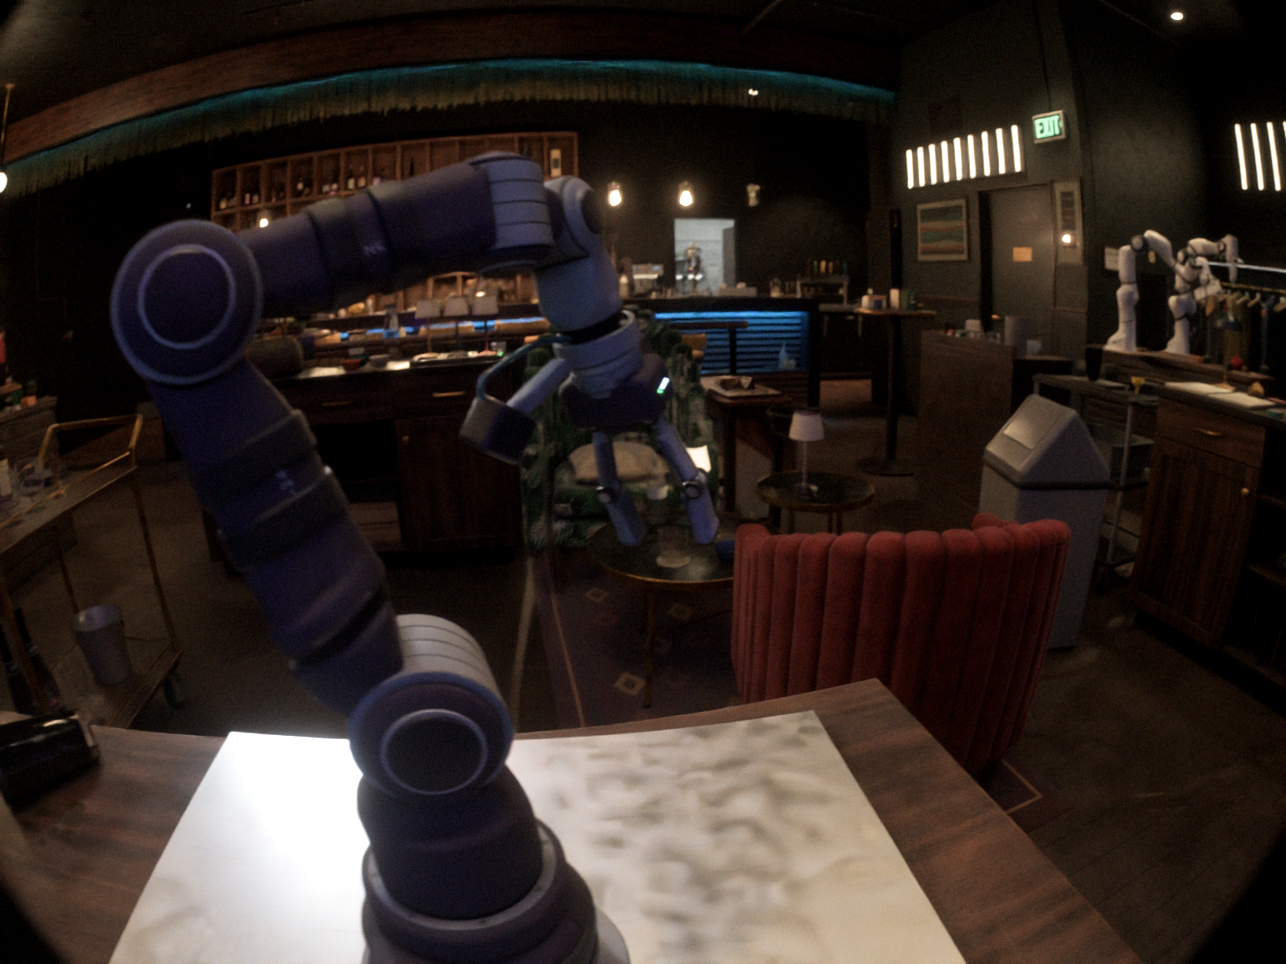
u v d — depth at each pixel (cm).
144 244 18.5
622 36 497.1
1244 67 294.3
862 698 70.5
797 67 526.8
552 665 219.1
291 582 22.5
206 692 188.7
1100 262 368.0
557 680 210.0
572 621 249.7
